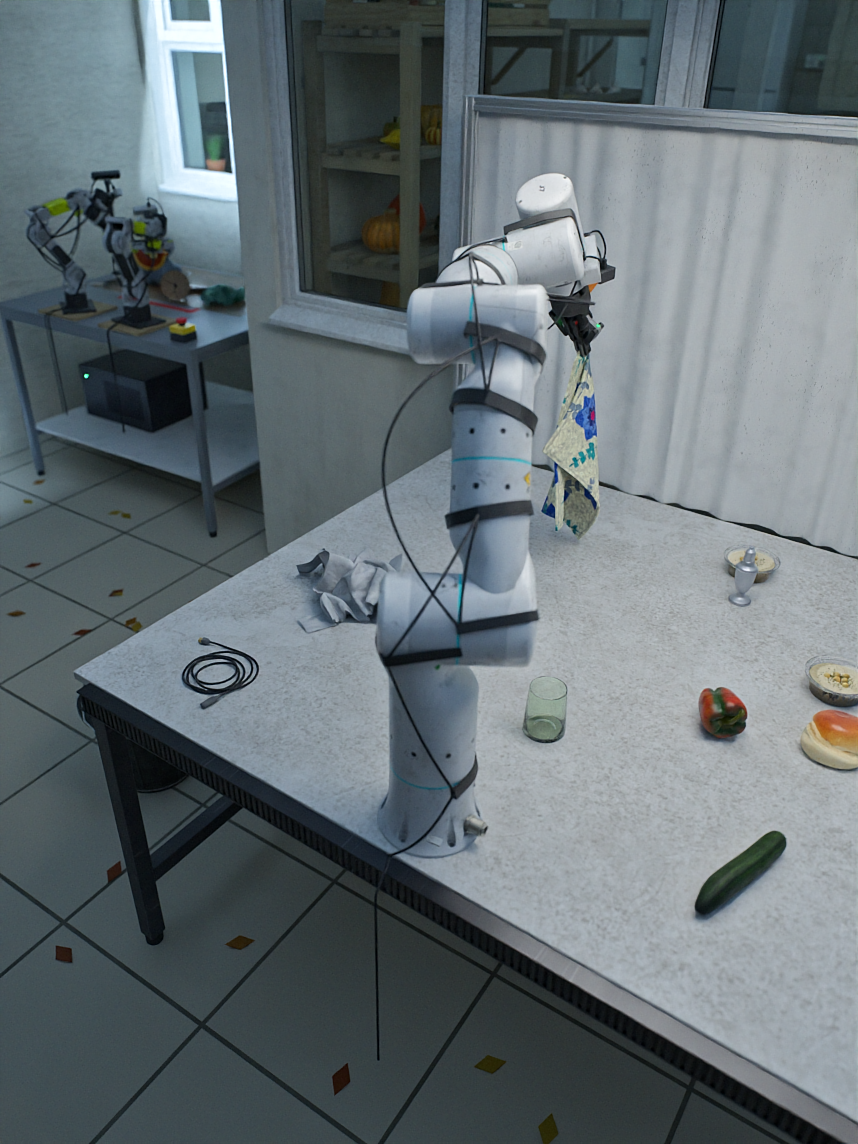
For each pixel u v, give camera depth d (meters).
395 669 1.182
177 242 4.680
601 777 1.453
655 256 2.037
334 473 3.186
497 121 2.121
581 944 1.190
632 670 1.693
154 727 1.547
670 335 2.105
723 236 1.943
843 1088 1.033
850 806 1.405
